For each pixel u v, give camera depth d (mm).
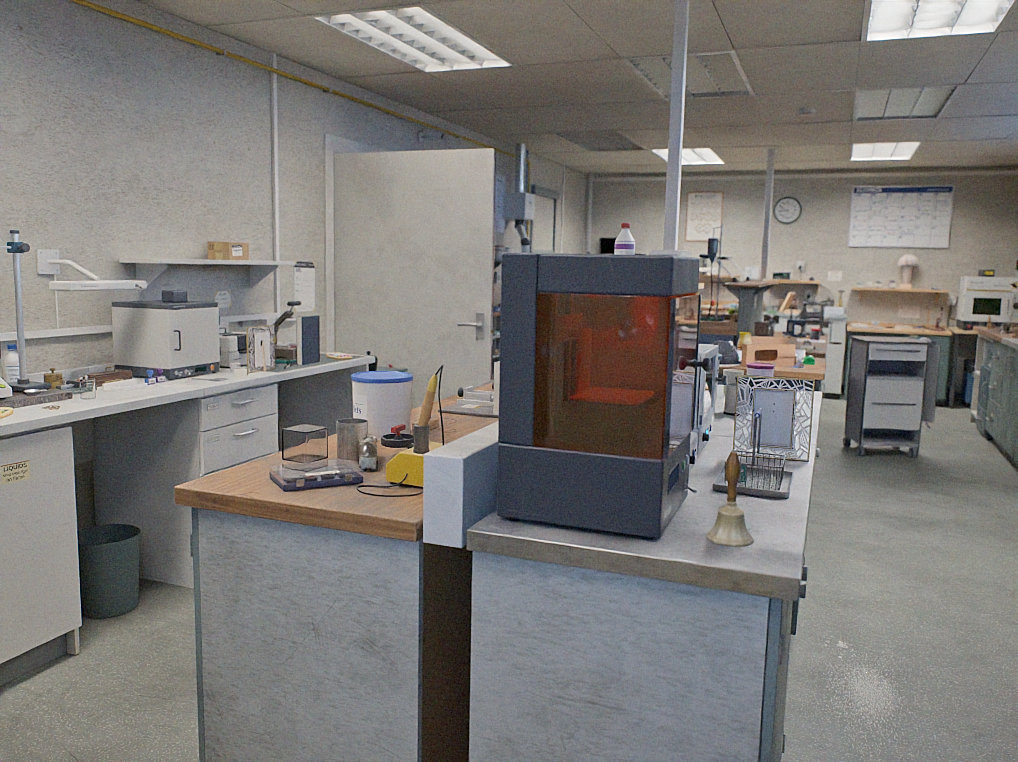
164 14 3875
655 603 1431
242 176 4455
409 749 1653
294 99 4827
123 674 2790
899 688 2806
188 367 3644
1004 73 4727
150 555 3593
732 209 9789
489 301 4954
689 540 1489
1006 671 2942
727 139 7354
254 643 1765
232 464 3596
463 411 2678
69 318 3508
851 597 3580
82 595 3200
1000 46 4168
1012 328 7465
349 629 1672
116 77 3646
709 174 9838
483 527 1538
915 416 6220
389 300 5199
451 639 1764
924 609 3469
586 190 10398
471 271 4974
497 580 1537
